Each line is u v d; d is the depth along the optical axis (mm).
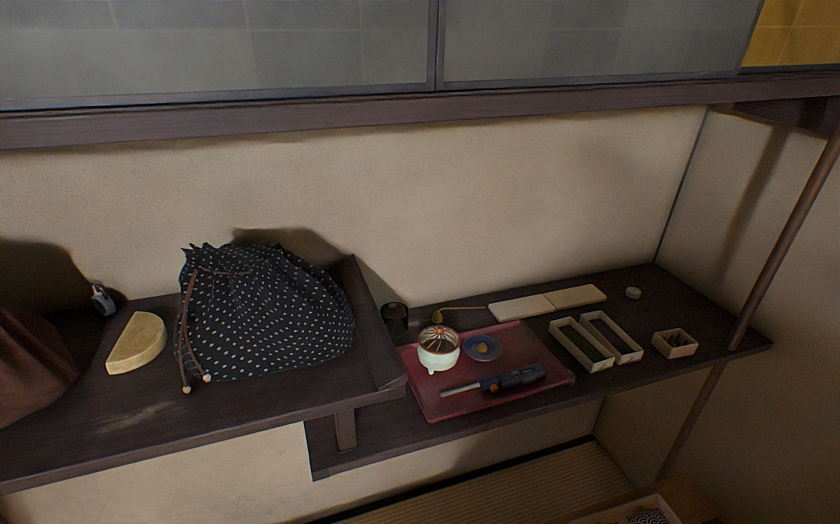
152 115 424
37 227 812
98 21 387
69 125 407
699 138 1218
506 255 1216
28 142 404
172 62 419
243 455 1279
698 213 1256
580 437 1861
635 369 1021
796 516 1129
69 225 828
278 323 715
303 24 438
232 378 734
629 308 1216
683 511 1247
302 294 720
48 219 811
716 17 585
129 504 1233
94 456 628
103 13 385
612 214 1267
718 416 1296
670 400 1455
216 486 1308
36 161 761
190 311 713
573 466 1748
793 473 1119
